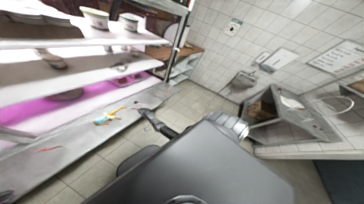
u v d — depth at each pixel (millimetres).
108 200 73
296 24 1267
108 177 926
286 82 1753
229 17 1500
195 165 107
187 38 1987
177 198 84
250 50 1666
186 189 91
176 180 93
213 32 1722
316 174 1681
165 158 104
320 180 1617
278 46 1481
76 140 519
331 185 1514
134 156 913
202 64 2233
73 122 546
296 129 1370
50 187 790
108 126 615
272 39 1458
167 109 1729
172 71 1809
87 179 879
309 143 1131
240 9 1393
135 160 894
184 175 98
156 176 91
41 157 440
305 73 1556
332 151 946
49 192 773
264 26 1403
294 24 1274
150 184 86
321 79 1522
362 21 1059
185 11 558
